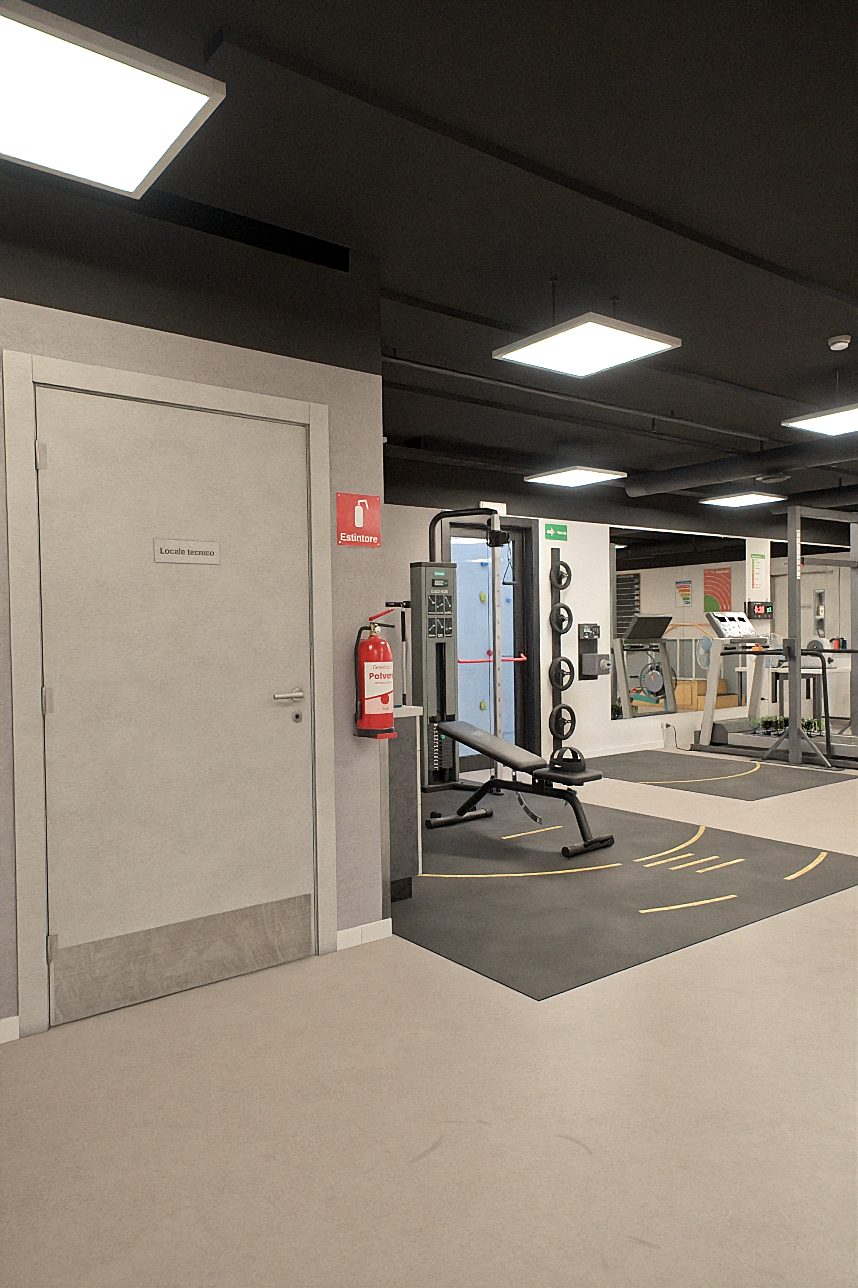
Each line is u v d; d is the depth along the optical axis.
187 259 3.094
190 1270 1.757
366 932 3.558
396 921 3.806
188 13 2.189
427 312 4.096
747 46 2.346
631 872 4.521
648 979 3.155
